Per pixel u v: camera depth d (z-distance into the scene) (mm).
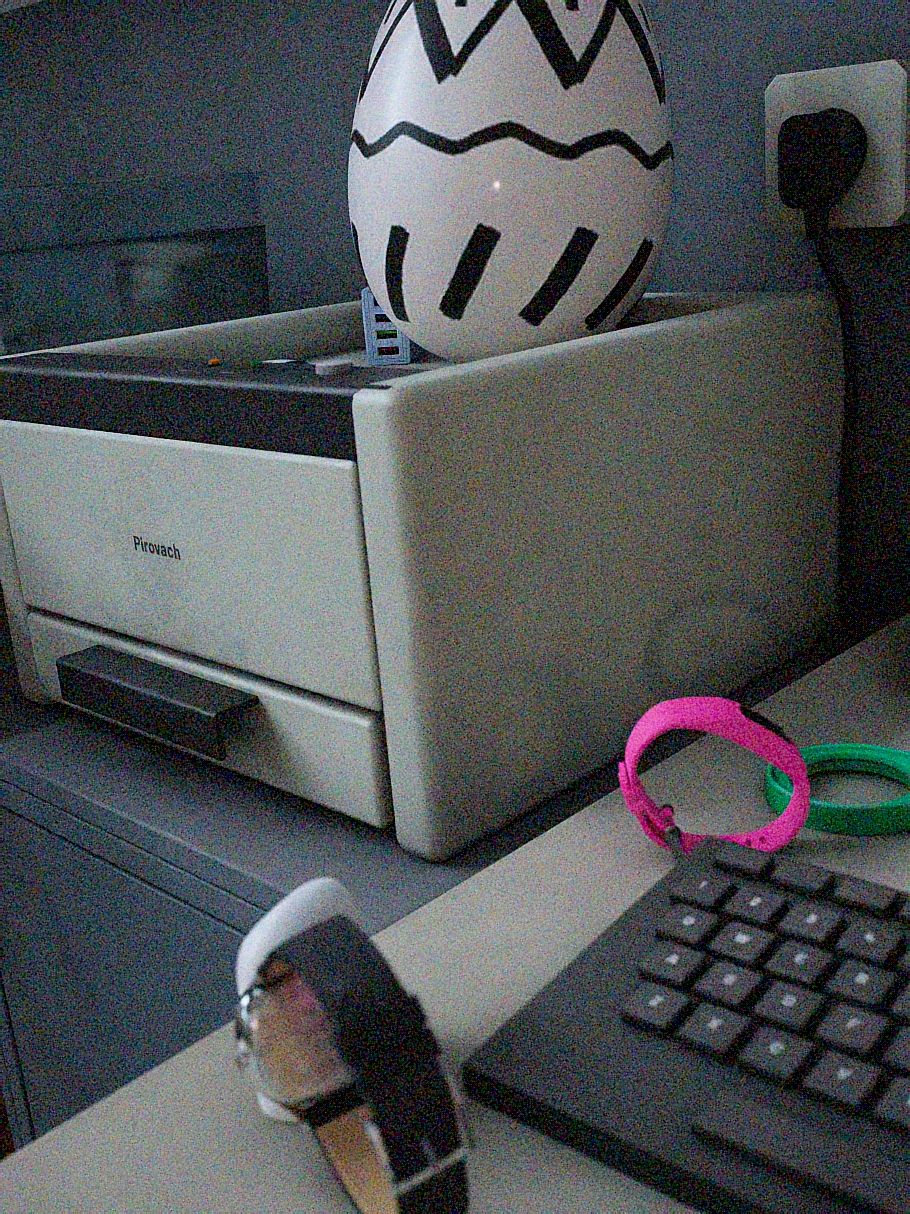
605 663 623
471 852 575
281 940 358
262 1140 364
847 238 770
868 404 790
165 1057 684
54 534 714
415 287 671
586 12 633
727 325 655
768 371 688
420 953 447
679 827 518
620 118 641
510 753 582
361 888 552
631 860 496
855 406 720
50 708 787
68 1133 374
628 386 603
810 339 714
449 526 531
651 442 622
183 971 643
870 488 804
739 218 815
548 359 563
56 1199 349
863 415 794
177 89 1159
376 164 662
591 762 627
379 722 566
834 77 707
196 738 614
